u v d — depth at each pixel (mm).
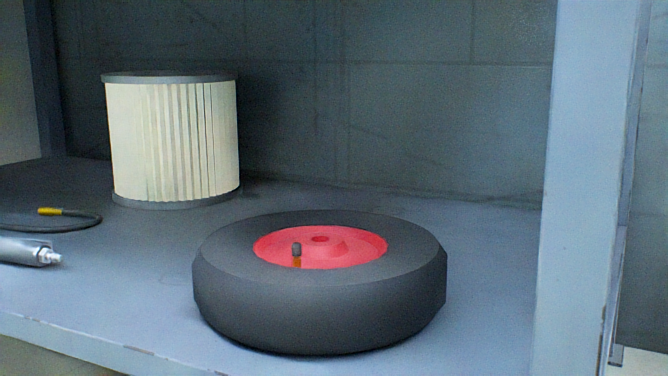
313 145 1191
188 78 969
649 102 913
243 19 1202
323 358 534
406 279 537
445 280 592
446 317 611
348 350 528
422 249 596
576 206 352
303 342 517
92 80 1423
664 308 964
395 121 1103
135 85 973
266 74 1205
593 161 343
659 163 924
